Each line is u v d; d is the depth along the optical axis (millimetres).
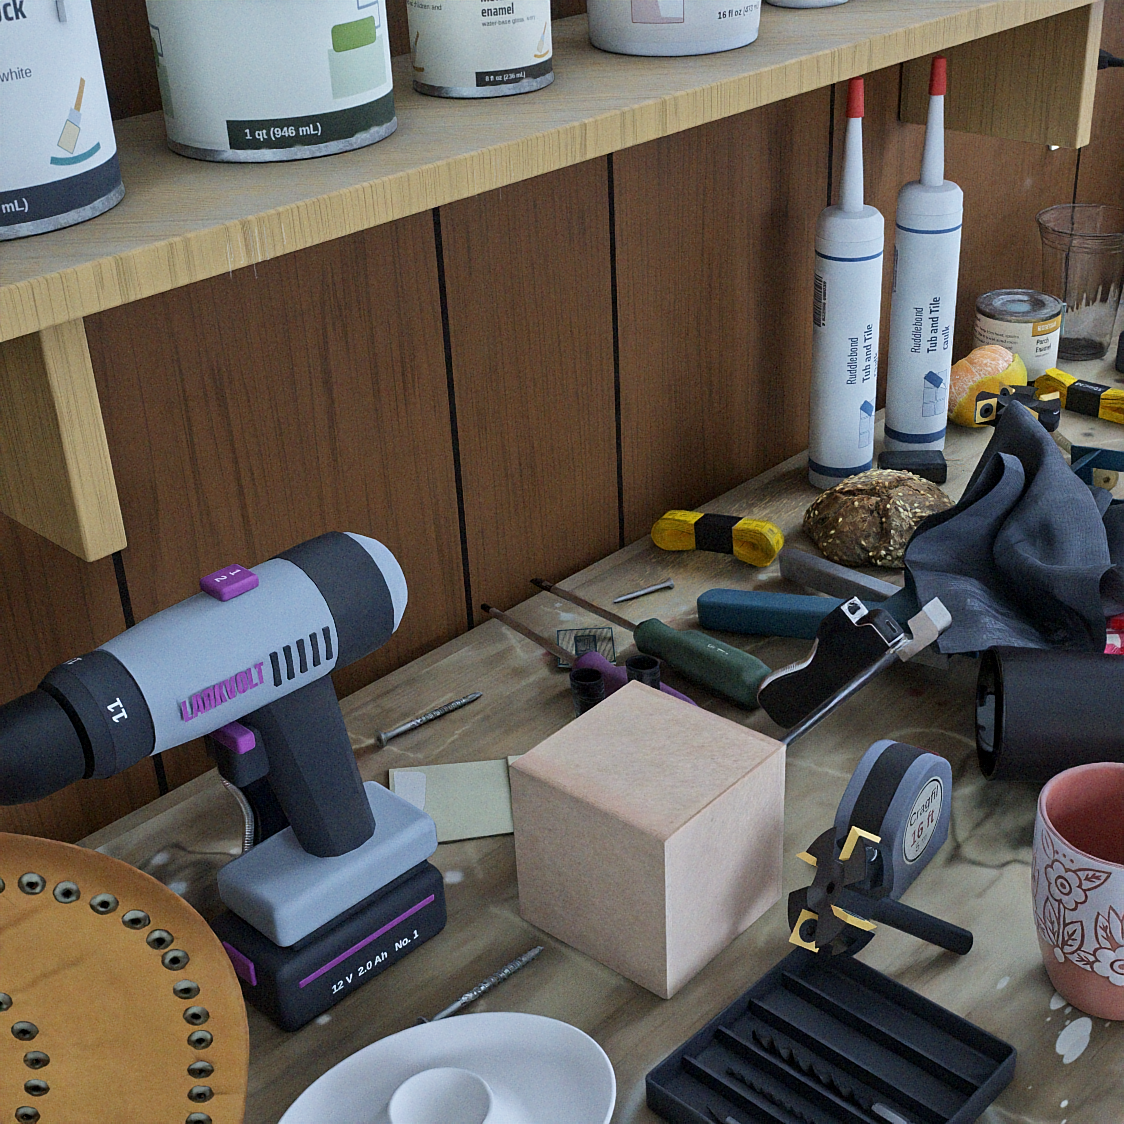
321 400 957
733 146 1163
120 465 869
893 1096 710
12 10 593
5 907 529
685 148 1125
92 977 547
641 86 818
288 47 692
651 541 1194
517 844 809
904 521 1144
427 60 810
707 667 997
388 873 784
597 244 1090
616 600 1113
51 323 592
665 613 1099
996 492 985
